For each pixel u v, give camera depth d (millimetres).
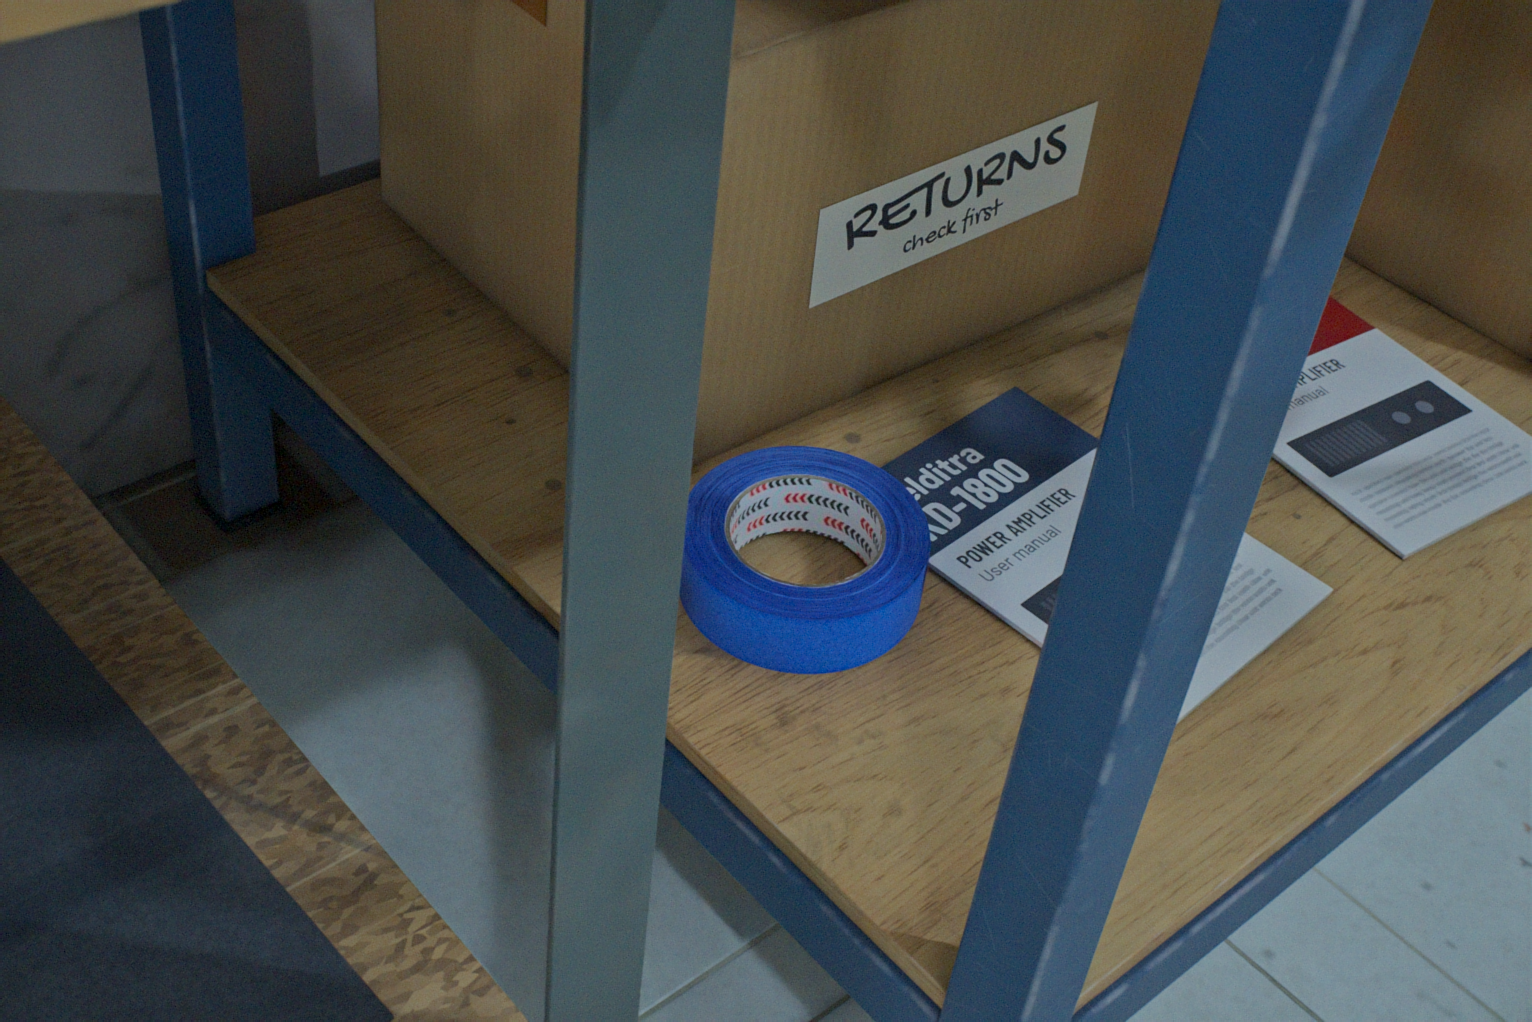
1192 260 527
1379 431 1106
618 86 369
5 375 1158
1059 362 1133
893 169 987
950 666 928
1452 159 1172
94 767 714
